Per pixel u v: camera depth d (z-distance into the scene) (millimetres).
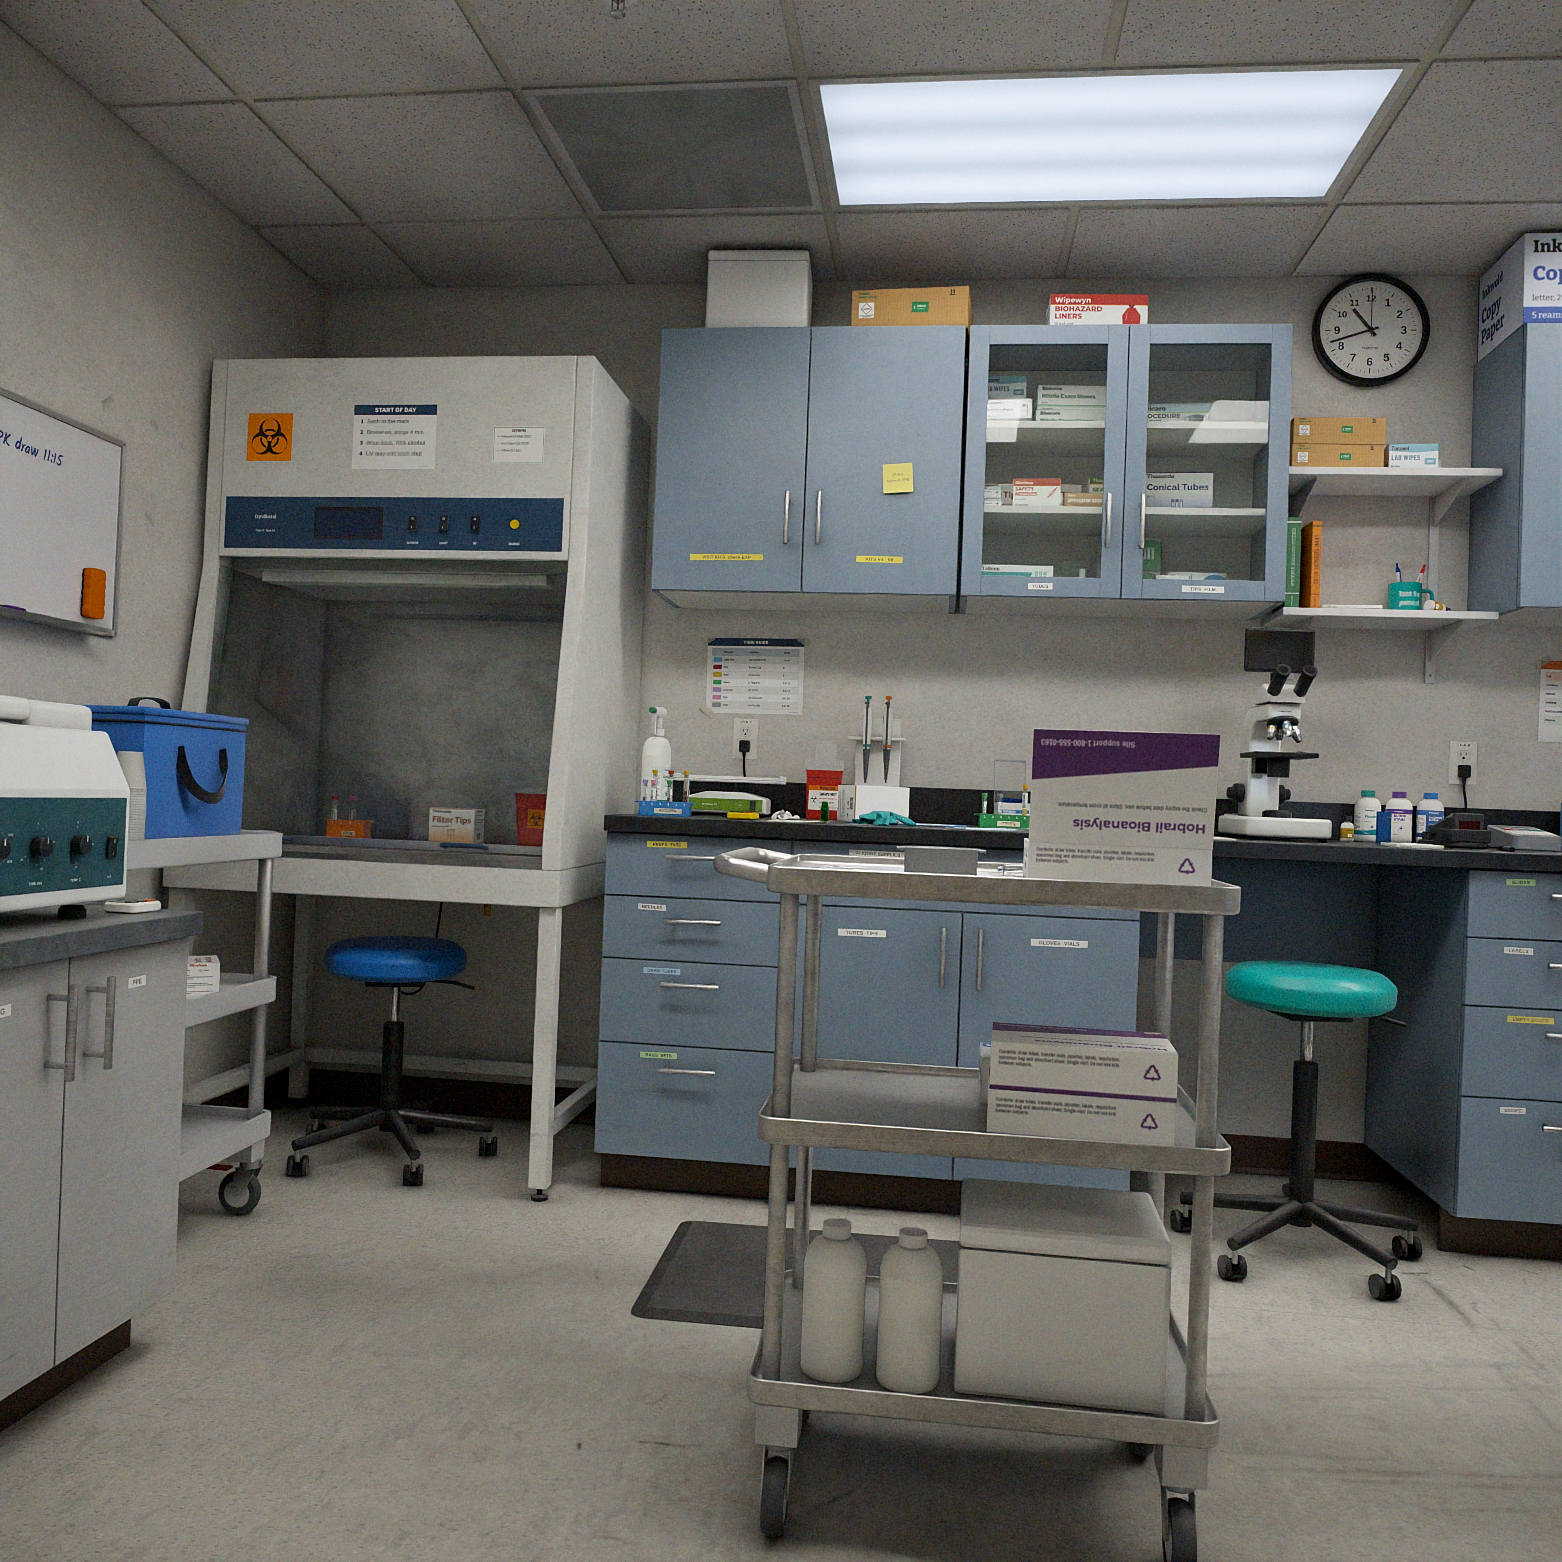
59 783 1853
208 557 3221
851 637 3626
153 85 2716
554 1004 2997
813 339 3332
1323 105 2626
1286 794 3276
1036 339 3257
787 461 3336
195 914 2110
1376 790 3432
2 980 1708
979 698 3576
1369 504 3447
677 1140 3025
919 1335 1656
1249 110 2659
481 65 2602
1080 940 2911
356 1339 2208
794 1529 1686
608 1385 2077
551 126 2838
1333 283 3470
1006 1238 1655
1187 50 2451
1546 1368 2265
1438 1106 2917
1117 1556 1650
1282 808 3438
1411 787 3421
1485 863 2775
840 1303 1680
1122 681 3526
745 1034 3008
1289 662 3160
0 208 2528
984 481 3268
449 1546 1616
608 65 2585
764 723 3655
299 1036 3735
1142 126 2741
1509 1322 2472
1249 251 3325
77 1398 1953
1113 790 1665
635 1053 3042
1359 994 2636
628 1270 2582
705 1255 2657
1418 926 3085
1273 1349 2313
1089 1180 2898
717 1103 3014
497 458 3119
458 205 3244
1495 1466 1912
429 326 3809
